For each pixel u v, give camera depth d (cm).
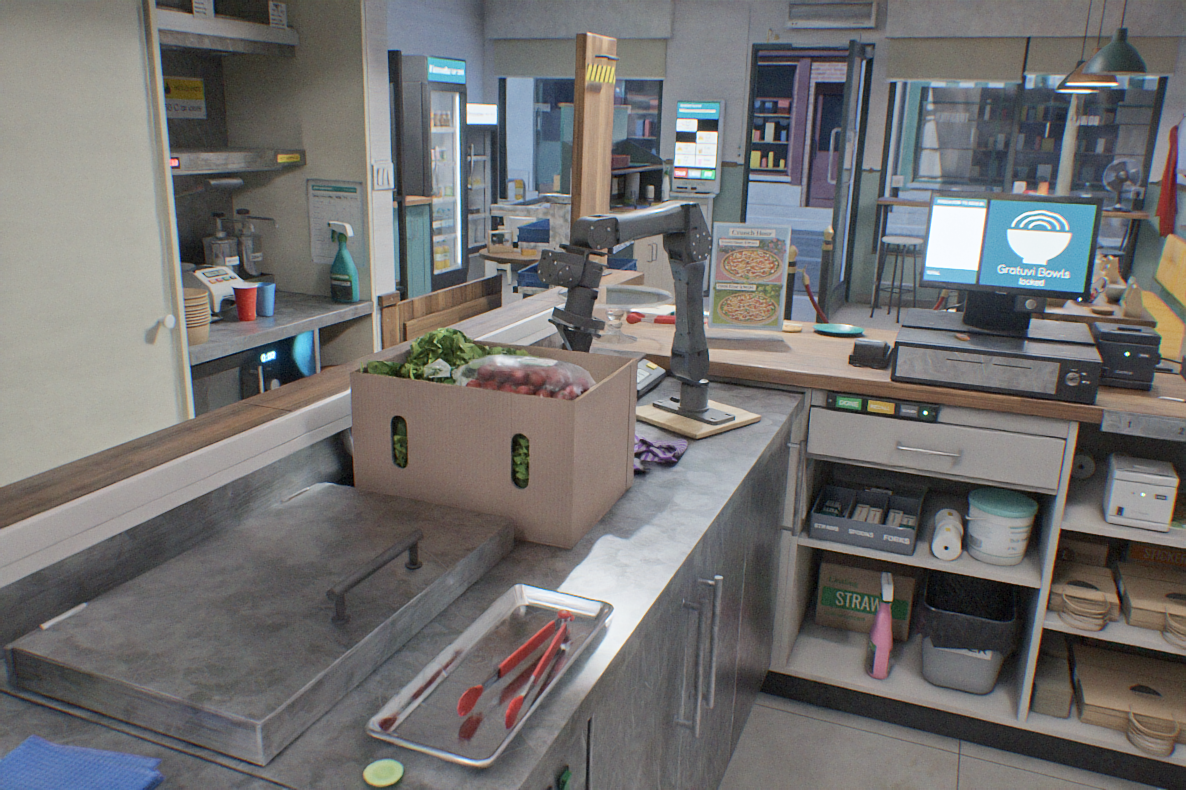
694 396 207.6
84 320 226.6
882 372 236.2
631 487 171.4
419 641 119.4
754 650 228.1
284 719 97.8
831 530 246.4
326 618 114.1
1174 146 692.4
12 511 114.9
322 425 161.8
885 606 253.1
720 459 186.9
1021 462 221.6
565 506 144.3
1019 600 250.2
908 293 843.7
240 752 96.4
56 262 217.7
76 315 224.4
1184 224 675.8
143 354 244.2
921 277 235.7
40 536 113.8
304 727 101.2
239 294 292.9
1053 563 226.2
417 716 104.4
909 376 225.3
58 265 218.3
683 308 201.2
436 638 120.2
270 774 94.8
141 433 247.0
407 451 154.7
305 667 103.9
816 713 259.8
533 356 163.2
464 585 131.6
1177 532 219.0
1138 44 731.4
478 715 104.9
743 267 265.1
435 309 373.1
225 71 333.3
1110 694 240.6
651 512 160.7
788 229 261.2
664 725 154.8
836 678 255.2
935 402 225.1
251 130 335.5
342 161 324.7
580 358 169.0
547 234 389.7
